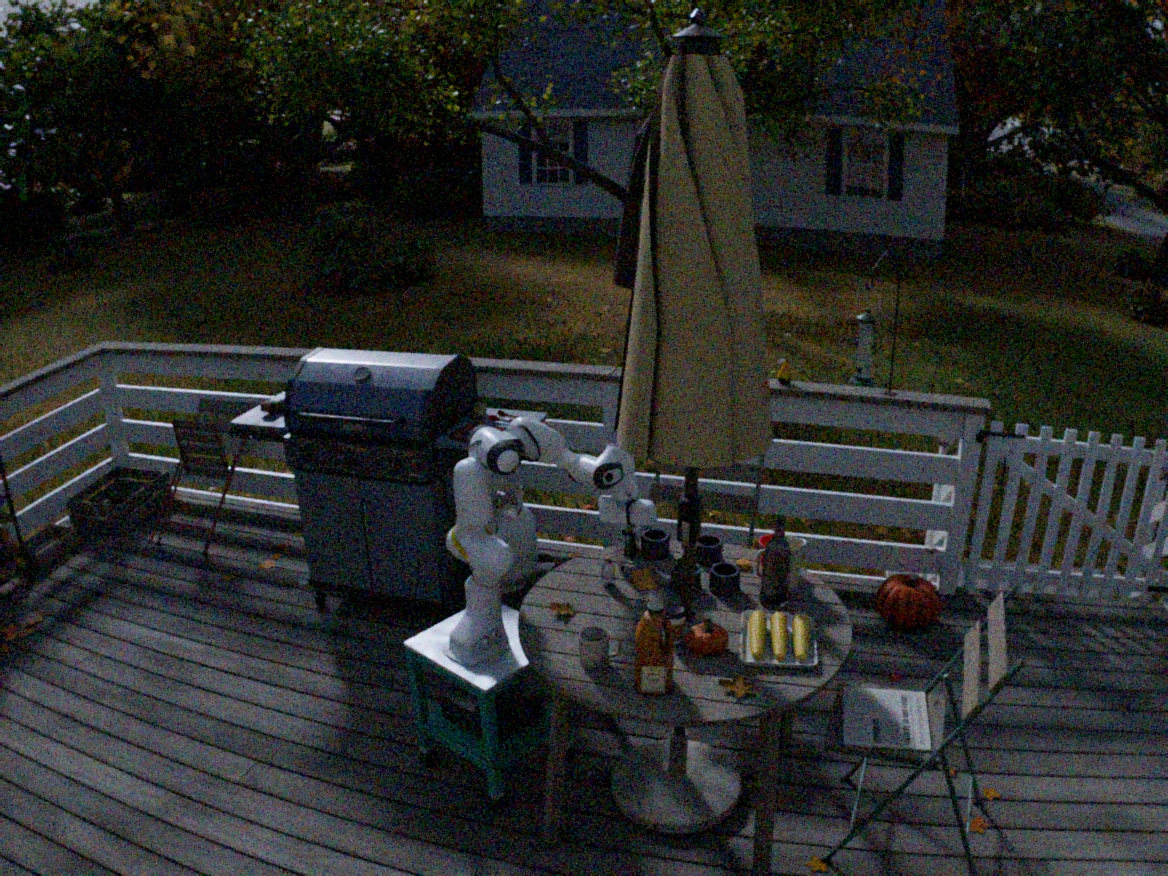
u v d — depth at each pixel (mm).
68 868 2312
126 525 4601
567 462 2835
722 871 2507
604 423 4172
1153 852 2322
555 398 4226
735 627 2538
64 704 3127
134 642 3609
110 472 5027
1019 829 2543
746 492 4137
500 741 2781
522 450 2558
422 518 3592
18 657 3400
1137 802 2551
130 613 3837
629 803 2735
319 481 3673
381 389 3491
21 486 4332
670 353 2147
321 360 3667
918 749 2341
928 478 3869
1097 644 3511
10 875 2244
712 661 2381
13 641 3515
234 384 8997
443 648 2752
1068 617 3743
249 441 4836
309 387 3575
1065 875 2306
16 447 4272
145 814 2609
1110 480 3571
